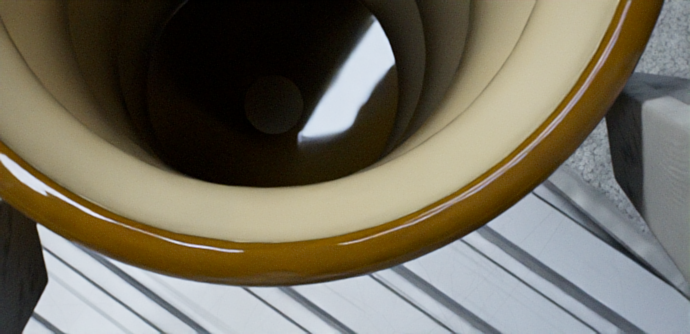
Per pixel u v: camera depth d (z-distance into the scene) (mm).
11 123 135
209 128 370
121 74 301
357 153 370
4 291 141
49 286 610
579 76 131
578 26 138
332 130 372
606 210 619
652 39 640
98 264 626
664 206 131
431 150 141
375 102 371
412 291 625
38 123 138
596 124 131
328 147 371
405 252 129
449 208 129
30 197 128
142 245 128
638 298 614
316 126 372
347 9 371
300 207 139
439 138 143
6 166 127
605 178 623
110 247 128
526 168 129
